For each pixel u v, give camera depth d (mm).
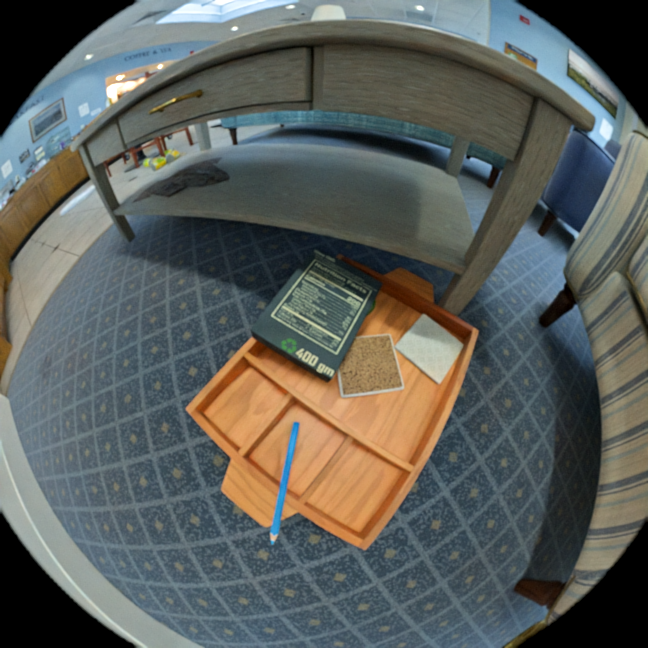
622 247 135
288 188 431
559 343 401
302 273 368
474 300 462
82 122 1153
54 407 261
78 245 640
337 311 351
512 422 309
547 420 300
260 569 188
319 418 315
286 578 182
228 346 387
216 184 466
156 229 614
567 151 351
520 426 302
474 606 103
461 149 479
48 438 212
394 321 410
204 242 553
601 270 199
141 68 1386
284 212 373
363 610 143
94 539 125
